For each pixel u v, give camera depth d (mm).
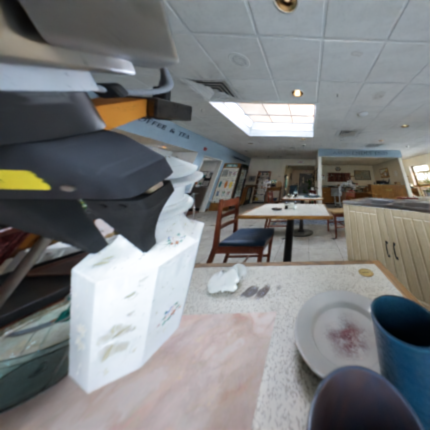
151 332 131
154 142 3140
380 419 116
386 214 1201
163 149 3782
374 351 210
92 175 72
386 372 149
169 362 198
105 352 116
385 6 1119
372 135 4025
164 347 216
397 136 4089
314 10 1149
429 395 129
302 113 4063
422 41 1392
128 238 110
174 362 198
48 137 69
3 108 58
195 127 3568
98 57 66
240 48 1476
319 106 2559
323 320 257
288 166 8764
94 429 144
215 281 340
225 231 2607
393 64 1655
